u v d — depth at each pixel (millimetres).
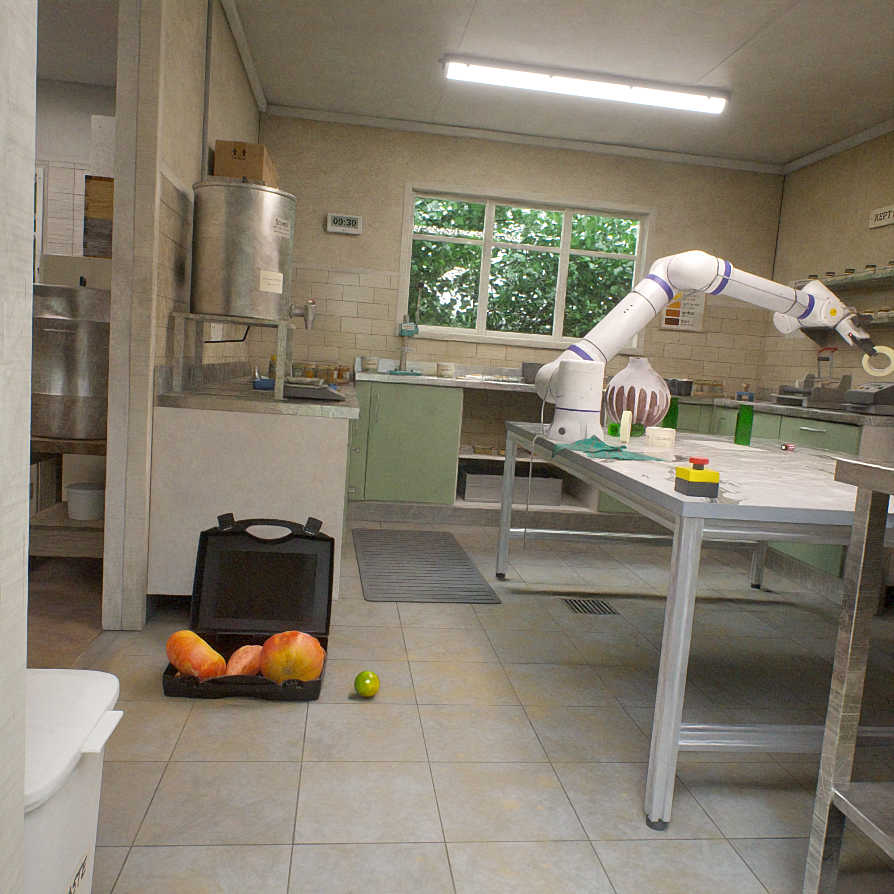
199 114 2903
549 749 1891
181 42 2549
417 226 5949
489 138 4776
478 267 6208
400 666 2334
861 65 3431
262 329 4771
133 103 2275
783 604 3316
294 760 1751
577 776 1775
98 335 2791
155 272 2362
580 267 6529
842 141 4442
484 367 4965
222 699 2027
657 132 4578
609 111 4276
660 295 2788
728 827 1616
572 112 4339
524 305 6108
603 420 4481
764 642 2804
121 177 2294
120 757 1709
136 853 1394
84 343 2768
